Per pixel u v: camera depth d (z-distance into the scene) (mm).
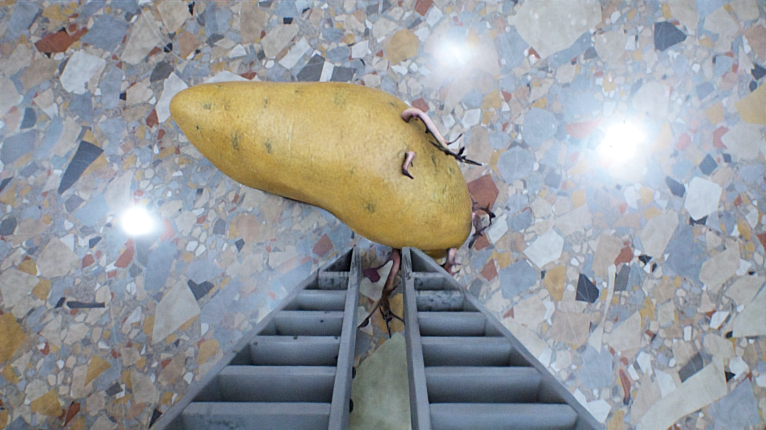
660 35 217
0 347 190
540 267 199
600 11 219
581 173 206
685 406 190
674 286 198
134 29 214
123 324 192
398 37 215
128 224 199
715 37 218
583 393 191
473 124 209
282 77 211
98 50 212
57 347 191
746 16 220
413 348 112
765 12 220
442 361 117
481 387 106
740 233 202
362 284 196
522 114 210
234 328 193
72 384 188
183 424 94
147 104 208
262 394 106
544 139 208
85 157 204
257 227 200
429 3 218
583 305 196
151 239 198
